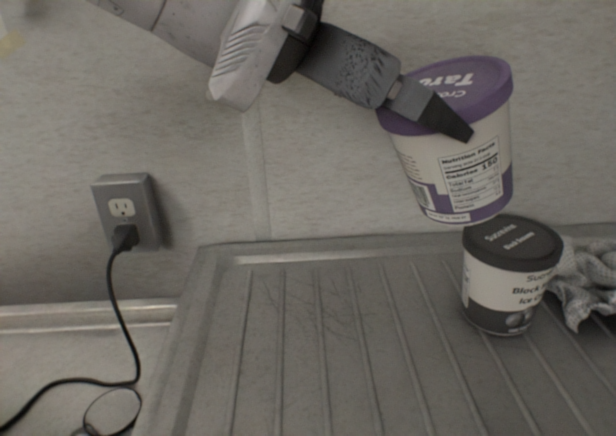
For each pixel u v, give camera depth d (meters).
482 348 0.459
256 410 0.404
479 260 0.436
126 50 0.540
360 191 0.643
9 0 0.510
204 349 0.475
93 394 0.588
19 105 0.568
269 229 0.667
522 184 0.646
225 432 0.383
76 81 0.556
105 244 0.673
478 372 0.432
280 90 0.570
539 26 0.541
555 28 0.543
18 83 0.555
